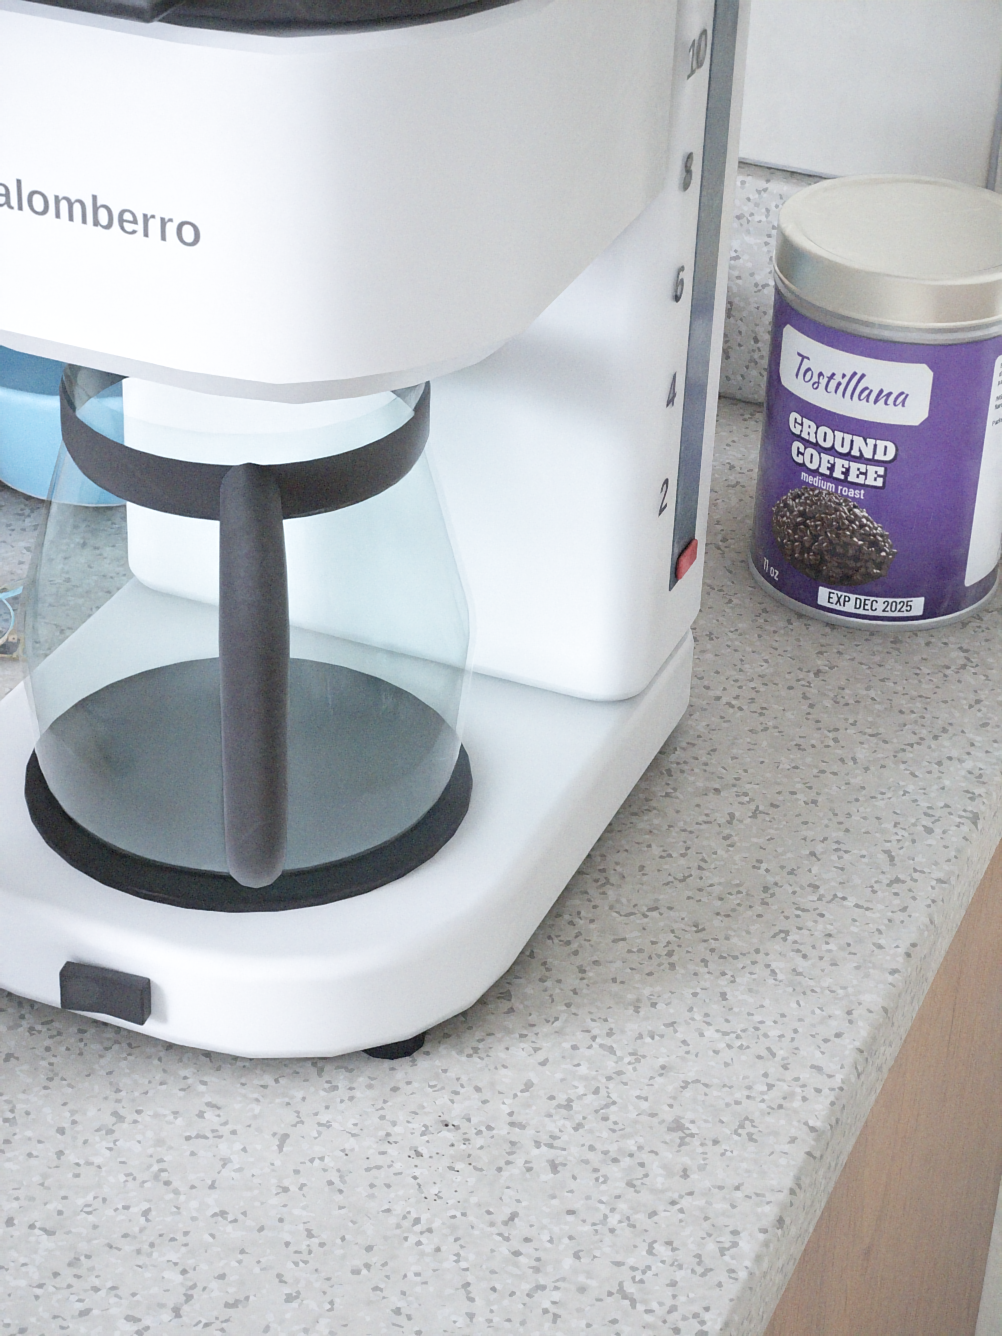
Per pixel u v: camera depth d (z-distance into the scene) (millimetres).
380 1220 802
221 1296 775
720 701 1034
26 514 1130
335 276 715
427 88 700
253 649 754
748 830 967
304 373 727
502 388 903
